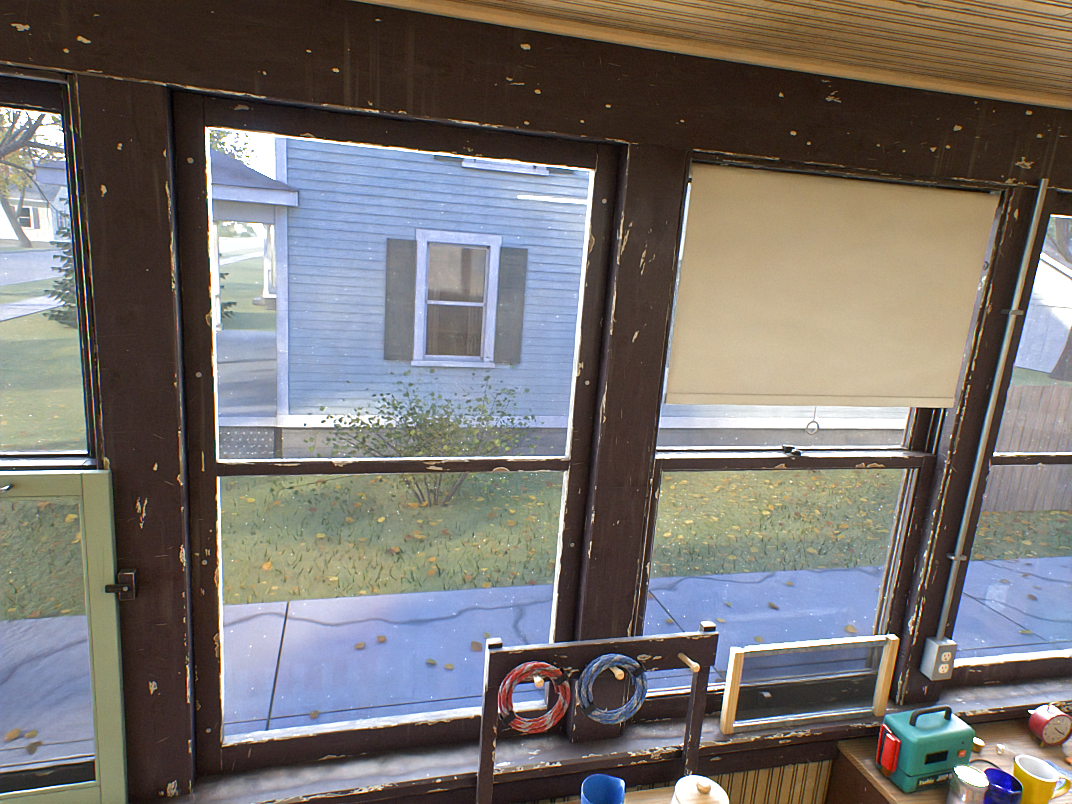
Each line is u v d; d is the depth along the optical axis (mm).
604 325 1600
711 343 1649
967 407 1872
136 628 1448
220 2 1229
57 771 1519
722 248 1599
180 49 1230
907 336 1786
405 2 1290
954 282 1784
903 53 1435
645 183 1503
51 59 1188
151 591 1438
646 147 1485
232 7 1235
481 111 1379
